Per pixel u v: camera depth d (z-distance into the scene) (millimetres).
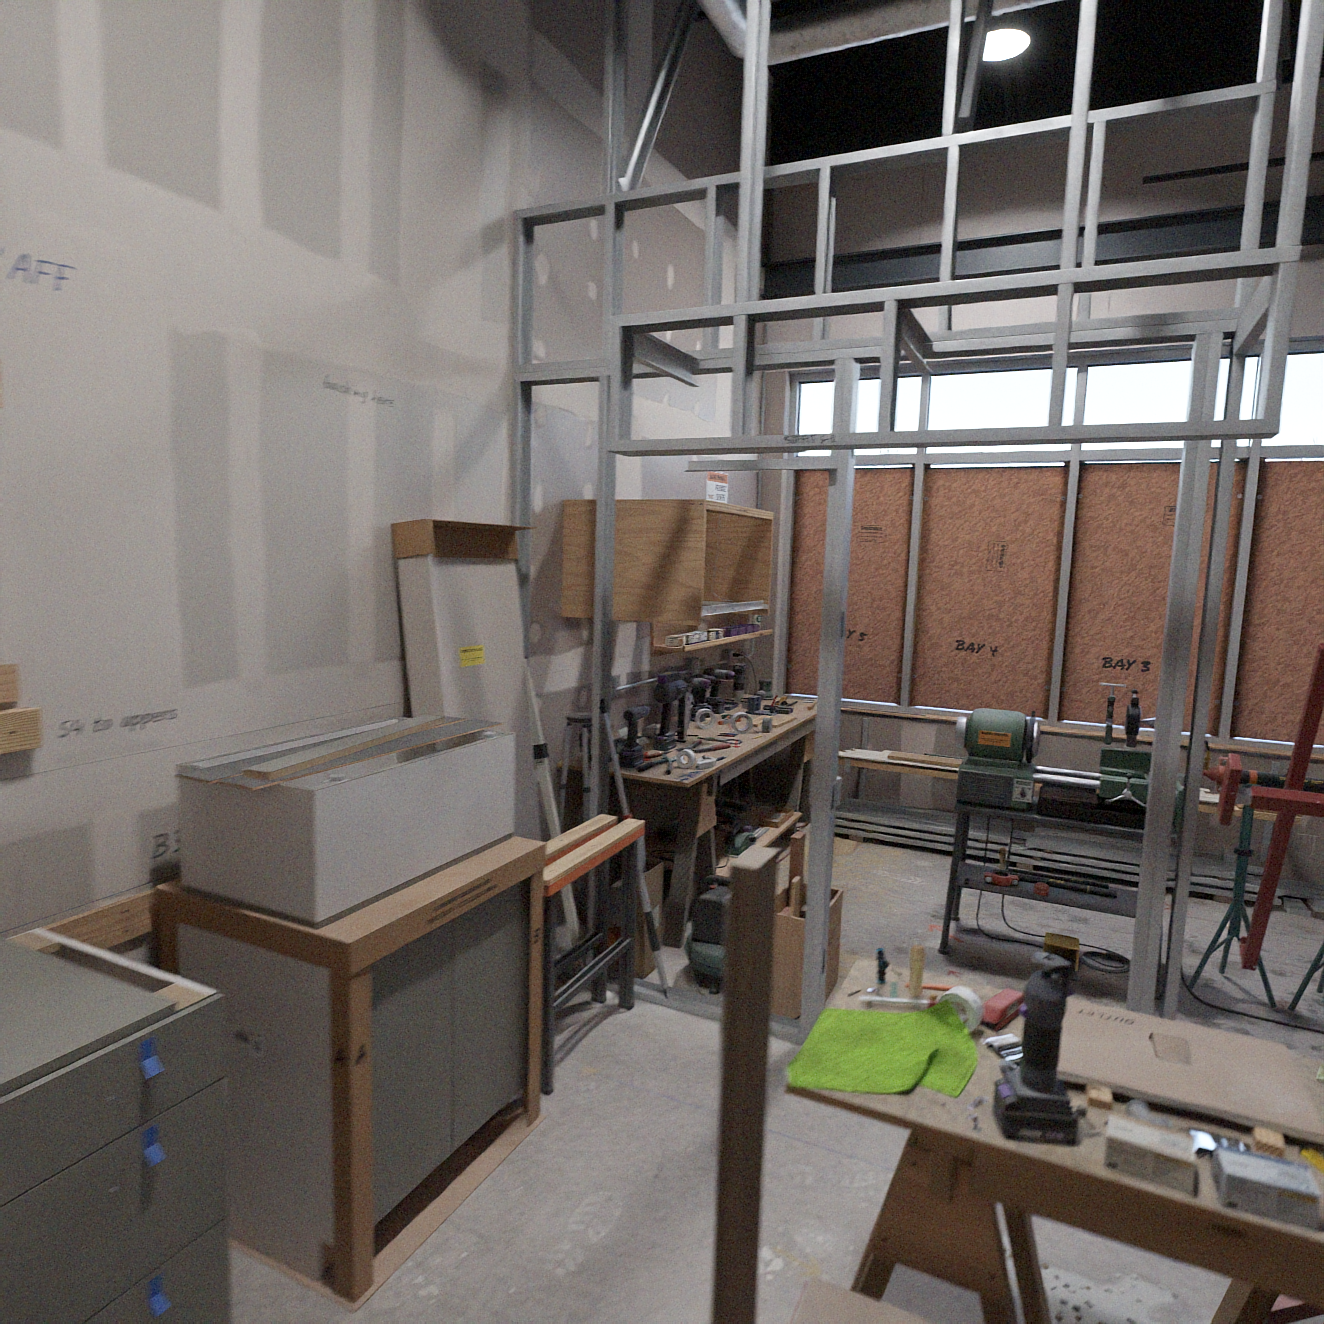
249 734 2454
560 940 3954
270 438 2440
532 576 3661
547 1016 2789
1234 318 2401
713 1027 3260
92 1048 1479
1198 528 2485
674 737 4330
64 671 1989
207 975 2143
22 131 1828
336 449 2656
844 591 2989
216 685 2347
